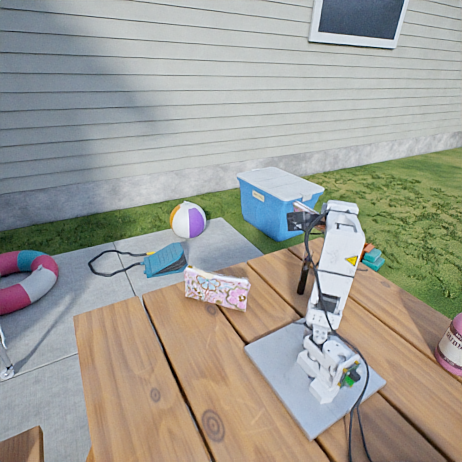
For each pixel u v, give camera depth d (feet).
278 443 1.382
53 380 4.123
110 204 8.632
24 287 5.146
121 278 6.078
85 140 7.548
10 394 3.934
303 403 1.513
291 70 9.575
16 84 6.378
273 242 7.509
